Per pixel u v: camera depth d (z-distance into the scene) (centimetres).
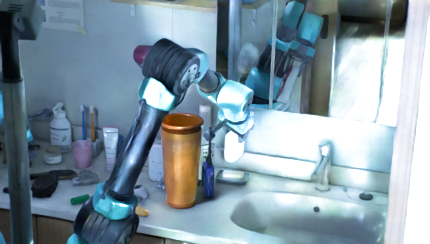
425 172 98.3
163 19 303.9
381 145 291.3
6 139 212.0
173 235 268.7
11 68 205.0
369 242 283.7
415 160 98.3
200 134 274.8
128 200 215.3
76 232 220.1
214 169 312.4
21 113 209.6
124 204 213.5
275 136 303.3
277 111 284.6
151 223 272.0
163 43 202.2
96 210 216.3
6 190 290.0
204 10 284.6
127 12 307.7
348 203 288.9
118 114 323.2
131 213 218.0
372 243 281.4
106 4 309.4
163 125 271.4
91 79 322.0
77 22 315.4
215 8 283.4
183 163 274.3
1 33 202.3
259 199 295.3
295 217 295.5
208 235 265.2
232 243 262.5
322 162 287.1
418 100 95.5
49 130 333.8
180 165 274.6
